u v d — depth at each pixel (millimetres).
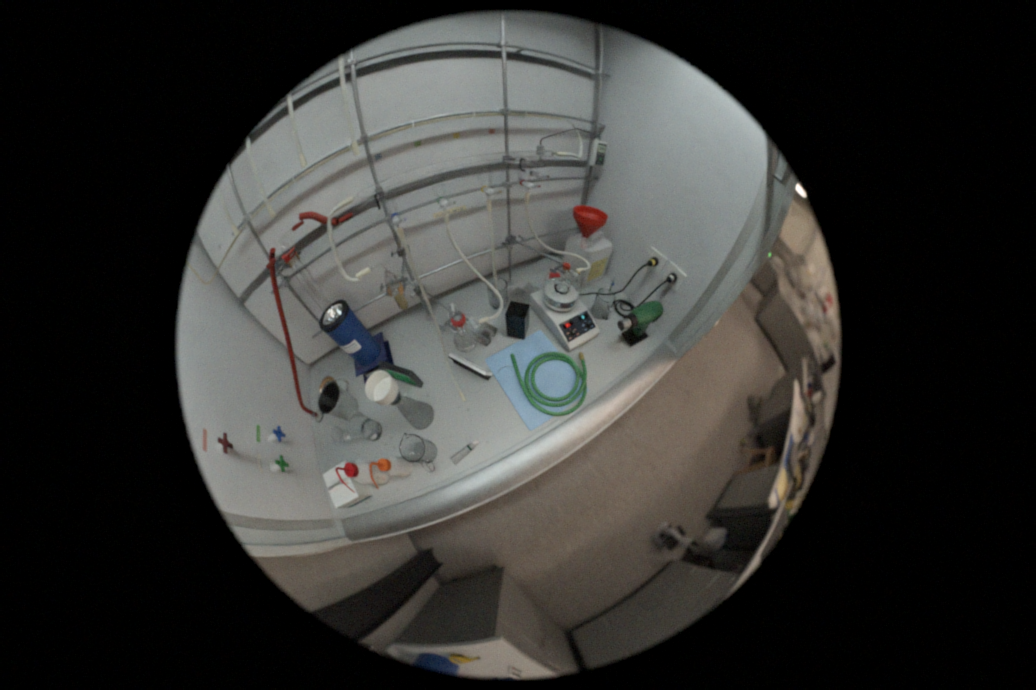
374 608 223
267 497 188
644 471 1230
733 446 1146
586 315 775
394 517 437
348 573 327
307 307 491
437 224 636
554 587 784
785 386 981
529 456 556
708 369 1646
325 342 692
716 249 414
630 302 900
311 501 358
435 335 818
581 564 883
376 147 326
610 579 757
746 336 1864
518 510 1162
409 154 397
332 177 314
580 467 1308
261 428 303
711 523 789
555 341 791
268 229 265
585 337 753
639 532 957
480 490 501
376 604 252
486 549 995
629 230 723
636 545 897
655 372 678
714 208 345
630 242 752
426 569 744
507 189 589
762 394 1352
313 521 306
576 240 820
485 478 524
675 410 1464
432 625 278
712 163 249
